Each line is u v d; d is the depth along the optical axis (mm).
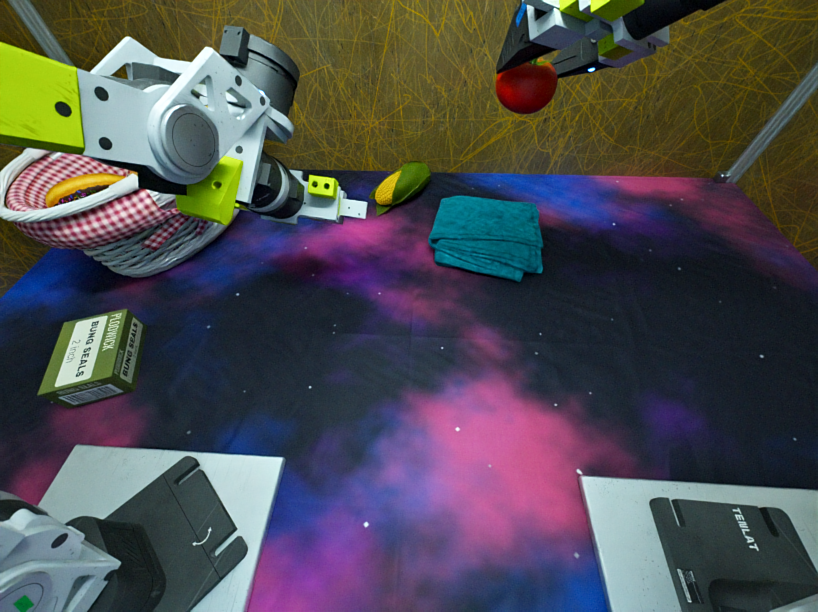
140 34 576
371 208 672
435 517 351
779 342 474
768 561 309
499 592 314
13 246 555
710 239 604
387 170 752
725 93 594
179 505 342
